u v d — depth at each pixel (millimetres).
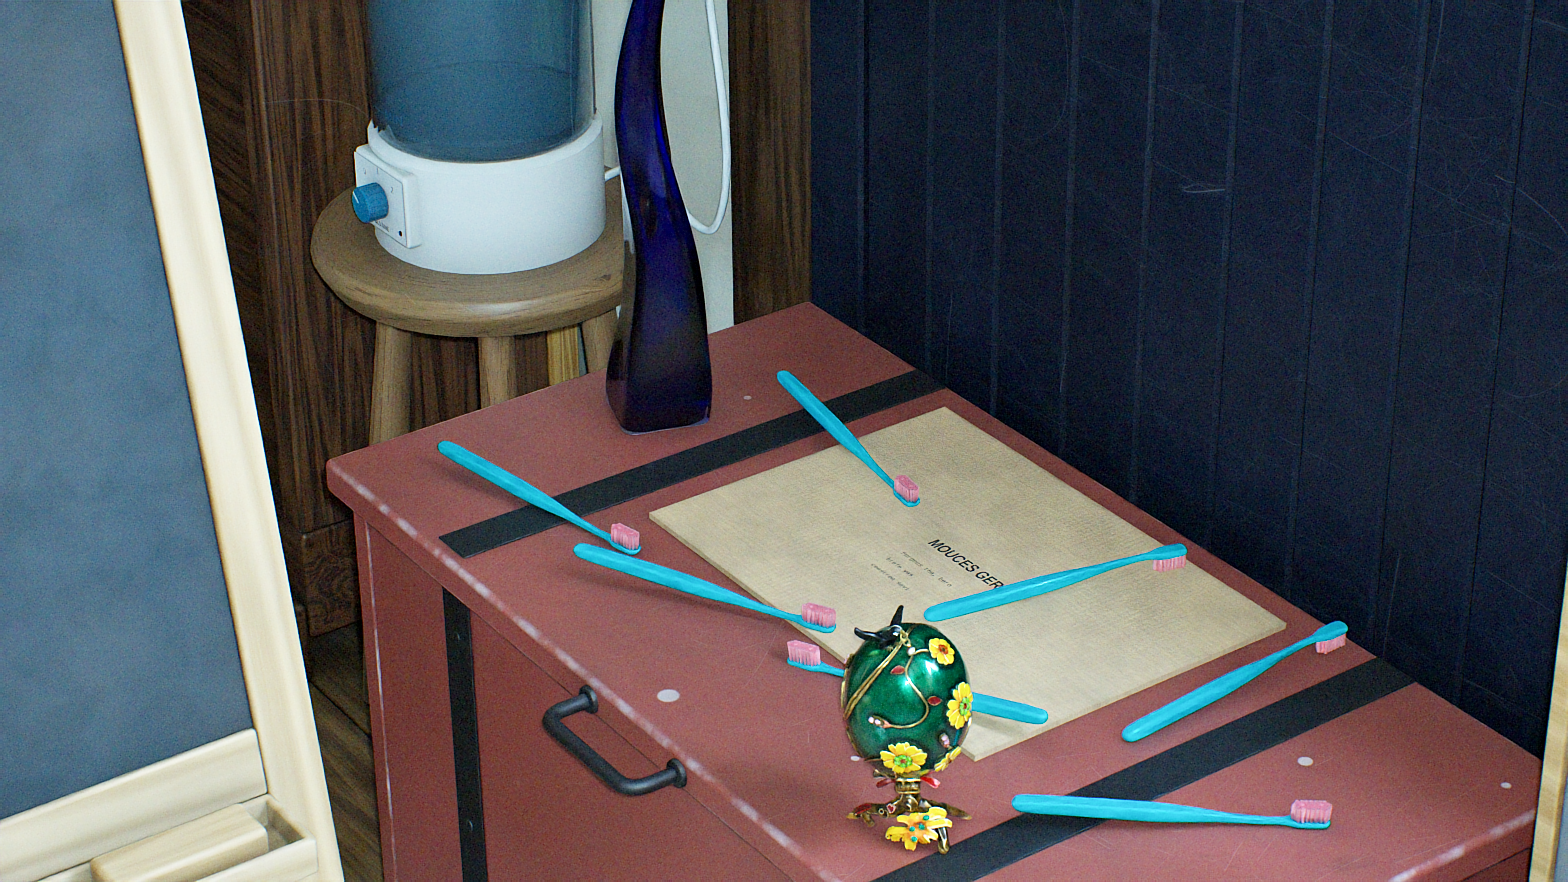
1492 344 1898
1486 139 1852
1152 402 2176
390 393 2605
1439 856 1825
